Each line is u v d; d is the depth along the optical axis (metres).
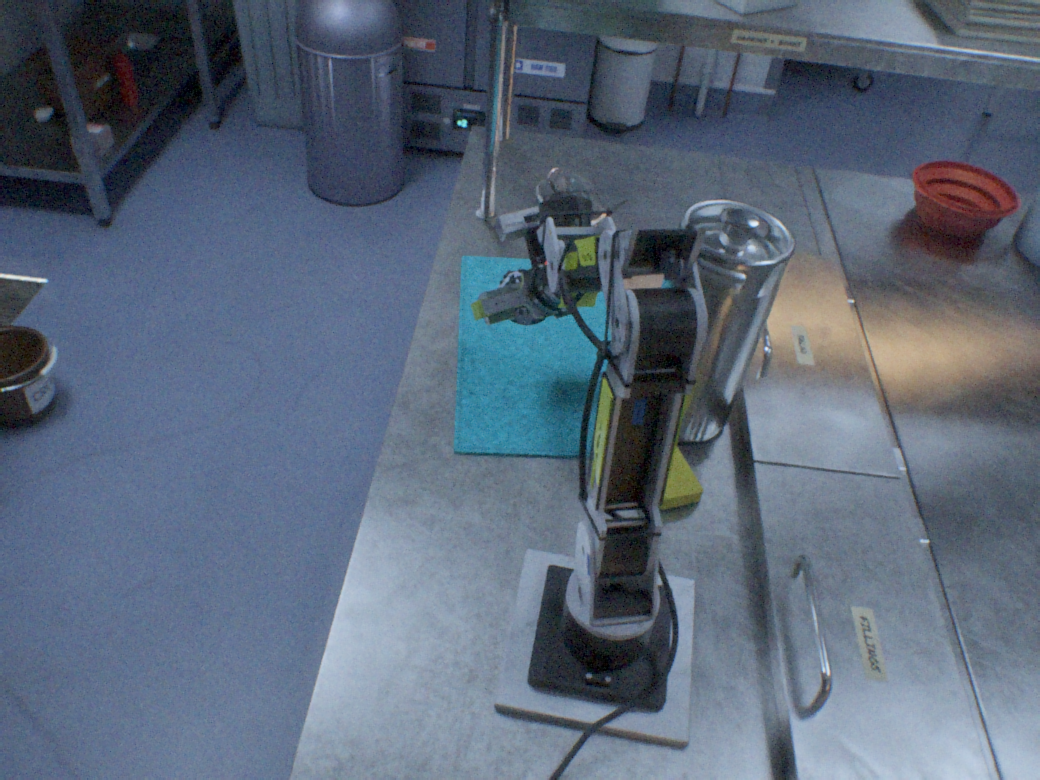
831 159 3.765
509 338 1.303
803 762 0.836
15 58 3.376
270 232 3.009
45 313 2.607
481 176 1.646
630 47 3.533
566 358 1.281
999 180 1.674
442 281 1.398
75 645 1.848
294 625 1.929
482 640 0.940
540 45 3.137
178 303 2.693
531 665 0.894
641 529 0.848
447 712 0.877
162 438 2.290
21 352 2.323
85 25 3.645
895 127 4.058
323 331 2.656
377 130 3.008
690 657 0.933
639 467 0.831
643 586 0.885
